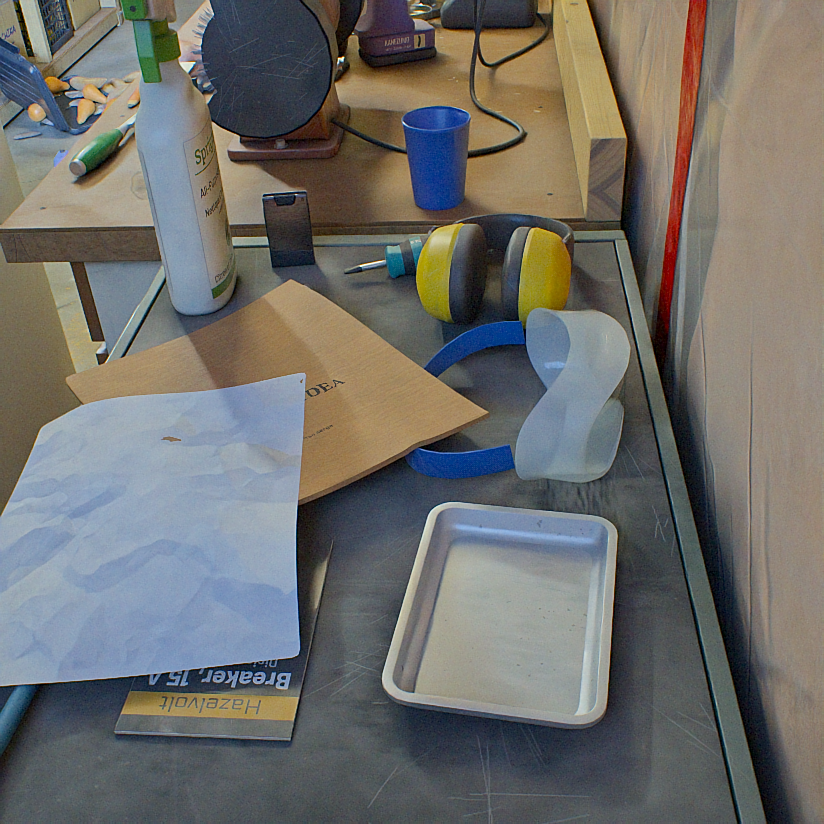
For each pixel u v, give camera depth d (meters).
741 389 0.674
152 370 0.811
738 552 0.641
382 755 0.512
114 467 0.674
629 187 1.158
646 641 0.564
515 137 1.258
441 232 0.821
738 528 0.643
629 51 1.147
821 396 0.467
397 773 0.503
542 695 0.535
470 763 0.506
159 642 0.560
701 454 0.854
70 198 1.190
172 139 0.791
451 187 1.094
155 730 0.529
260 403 0.741
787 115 0.565
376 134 1.311
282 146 1.249
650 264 1.076
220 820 0.487
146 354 0.832
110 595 0.580
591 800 0.486
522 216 0.946
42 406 1.657
